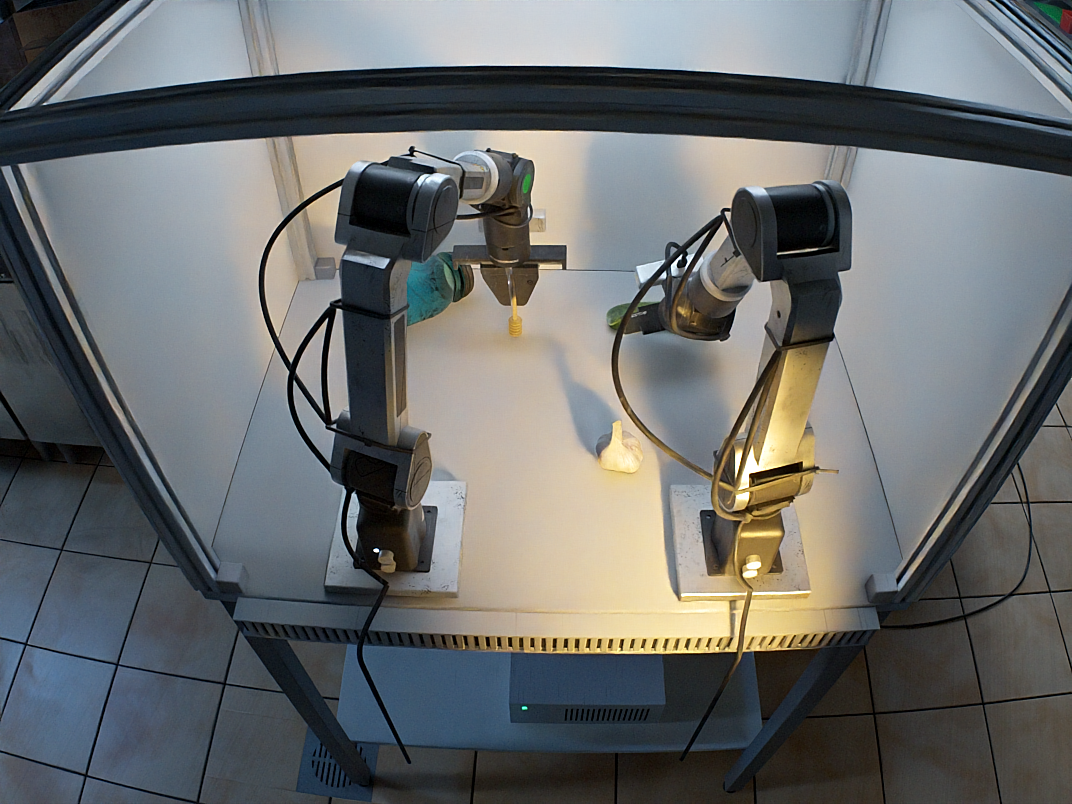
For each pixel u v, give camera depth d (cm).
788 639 85.3
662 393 108.6
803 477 79.3
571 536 93.1
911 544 87.4
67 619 179.6
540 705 136.2
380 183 67.7
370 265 66.8
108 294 66.9
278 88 42.8
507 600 87.4
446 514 93.5
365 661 152.4
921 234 85.7
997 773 150.0
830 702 166.7
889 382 95.9
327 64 100.9
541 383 110.0
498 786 156.2
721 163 111.2
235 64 92.7
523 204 92.5
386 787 155.6
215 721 164.4
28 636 175.4
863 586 87.3
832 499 96.0
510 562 90.8
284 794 153.2
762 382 66.7
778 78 43.3
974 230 72.8
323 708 123.2
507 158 89.2
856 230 106.7
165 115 42.9
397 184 67.3
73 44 52.3
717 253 78.3
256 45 96.1
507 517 95.0
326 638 88.1
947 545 76.3
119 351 69.5
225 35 88.3
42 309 54.7
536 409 106.8
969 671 168.8
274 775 156.1
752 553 83.8
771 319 68.3
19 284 52.7
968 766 152.2
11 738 155.3
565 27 96.8
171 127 44.1
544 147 110.5
